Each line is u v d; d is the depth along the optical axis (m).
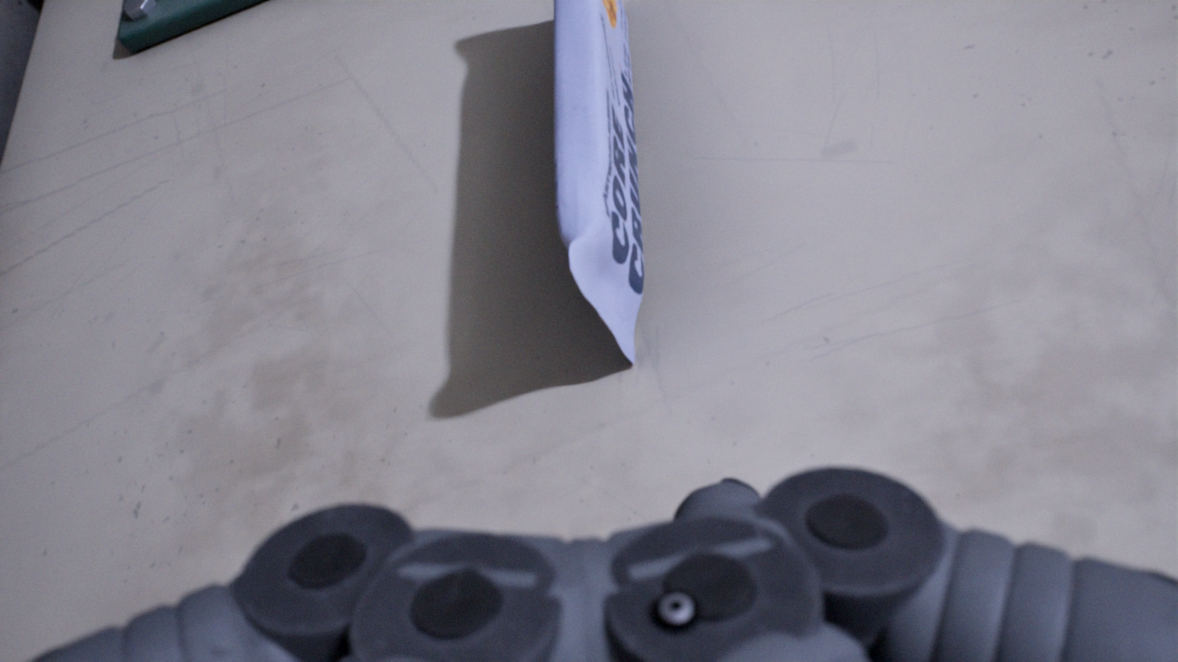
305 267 0.328
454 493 0.266
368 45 0.378
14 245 0.390
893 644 0.071
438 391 0.284
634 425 0.258
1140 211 0.242
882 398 0.239
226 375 0.315
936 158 0.269
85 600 0.288
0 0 0.475
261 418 0.301
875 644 0.073
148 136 0.396
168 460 0.305
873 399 0.240
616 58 0.287
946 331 0.243
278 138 0.368
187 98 0.401
